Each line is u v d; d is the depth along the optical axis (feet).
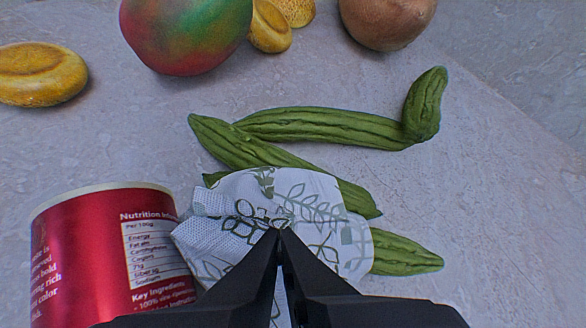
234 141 0.643
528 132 1.002
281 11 1.039
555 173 0.911
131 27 0.620
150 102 0.801
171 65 0.699
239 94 0.874
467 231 0.739
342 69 1.025
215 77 0.897
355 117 0.744
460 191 0.808
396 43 0.935
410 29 0.861
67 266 0.355
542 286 0.689
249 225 0.418
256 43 0.897
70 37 0.889
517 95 1.051
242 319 0.176
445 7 1.104
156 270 0.398
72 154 0.677
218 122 0.690
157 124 0.764
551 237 0.772
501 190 0.835
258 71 0.946
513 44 0.981
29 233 0.570
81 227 0.381
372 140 0.755
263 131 0.723
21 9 0.922
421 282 0.646
